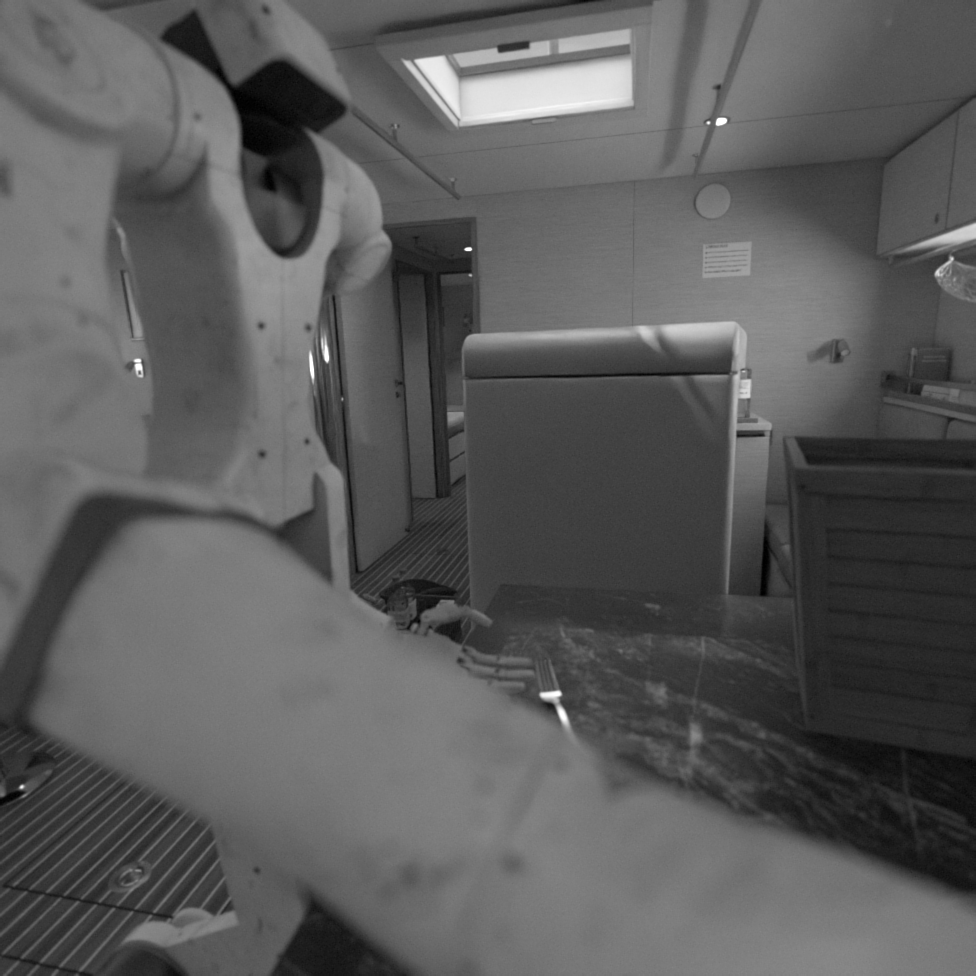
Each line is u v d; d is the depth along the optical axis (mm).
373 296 3872
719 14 1488
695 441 1777
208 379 533
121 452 305
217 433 536
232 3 449
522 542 2046
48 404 267
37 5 312
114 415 297
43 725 209
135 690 198
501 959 157
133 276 507
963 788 632
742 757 691
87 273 300
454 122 2030
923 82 1933
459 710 189
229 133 459
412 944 167
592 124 2193
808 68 1803
